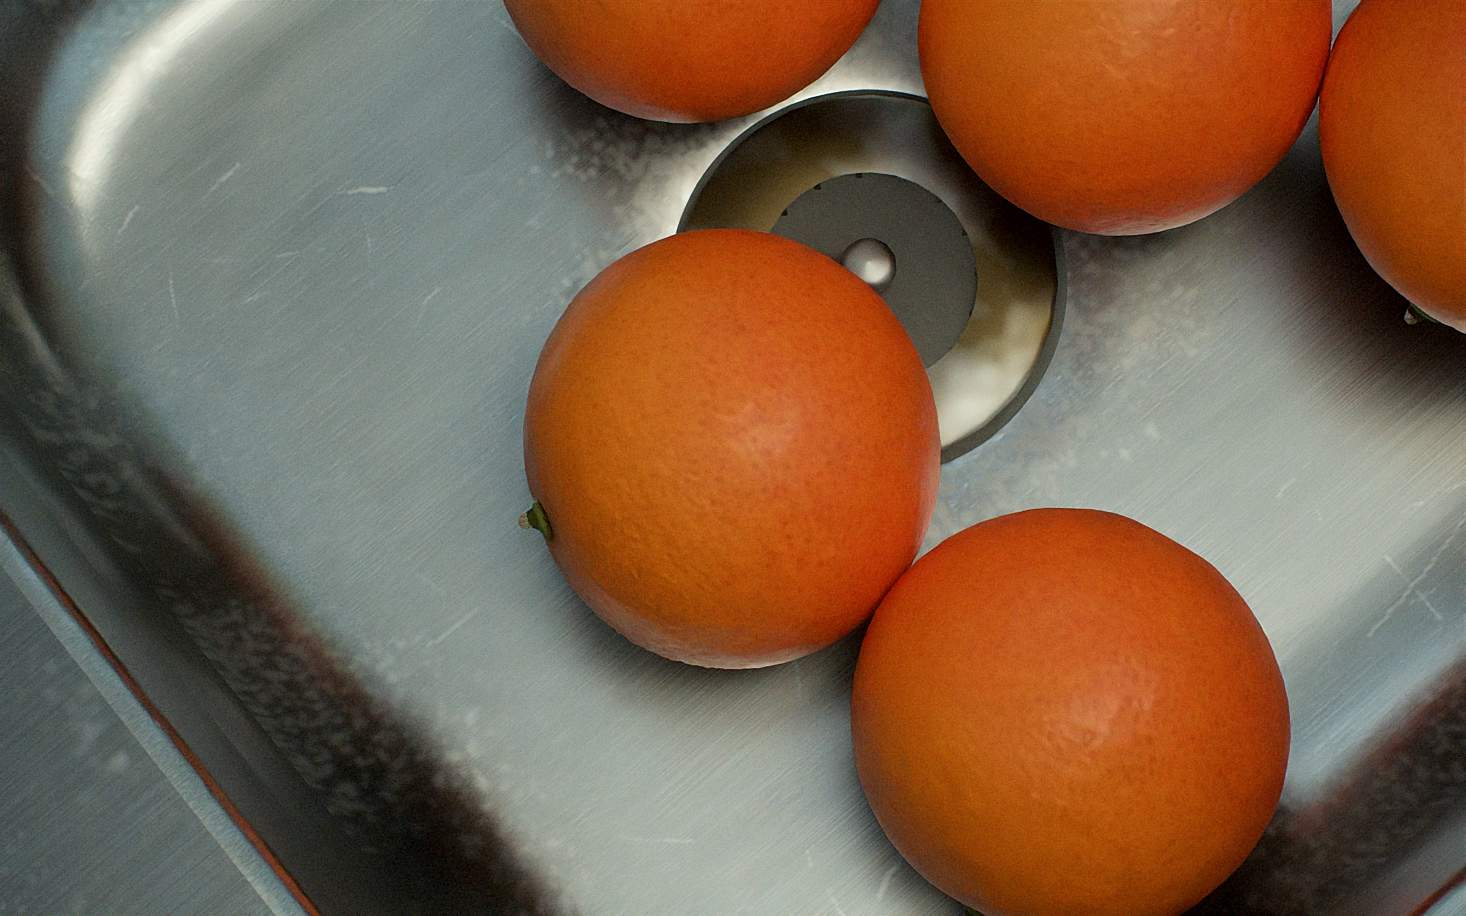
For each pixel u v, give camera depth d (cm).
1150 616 69.6
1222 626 70.4
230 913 61.5
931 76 74.7
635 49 73.6
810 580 71.1
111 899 61.6
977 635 69.6
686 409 70.1
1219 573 72.1
